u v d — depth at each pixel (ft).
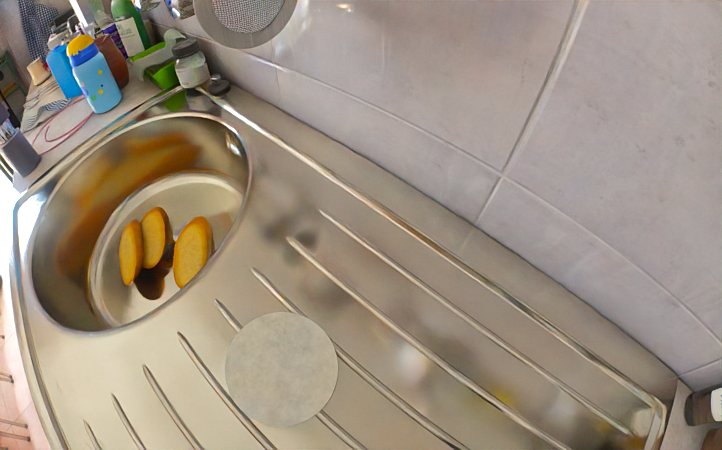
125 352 0.702
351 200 1.080
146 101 1.533
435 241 0.950
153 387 0.647
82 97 1.730
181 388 0.663
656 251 0.528
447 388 0.691
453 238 0.954
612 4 0.337
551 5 0.427
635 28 0.331
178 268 1.356
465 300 0.847
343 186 1.118
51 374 0.599
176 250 1.421
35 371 0.574
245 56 1.323
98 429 0.537
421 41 0.696
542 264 0.865
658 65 0.335
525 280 0.855
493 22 0.538
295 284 0.877
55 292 0.950
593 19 0.384
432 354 0.744
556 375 0.686
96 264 1.376
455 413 0.649
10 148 0.999
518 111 0.637
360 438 0.617
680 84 0.316
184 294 0.839
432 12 0.618
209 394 0.663
